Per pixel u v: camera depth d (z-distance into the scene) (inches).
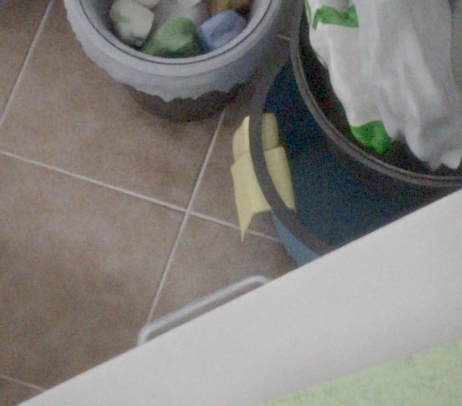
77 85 70.24
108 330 65.93
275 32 59.13
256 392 31.21
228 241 67.42
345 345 31.57
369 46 44.29
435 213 32.64
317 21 44.38
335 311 31.84
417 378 29.89
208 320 31.78
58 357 65.49
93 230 67.62
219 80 58.85
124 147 69.09
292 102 62.23
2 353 65.57
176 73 57.57
